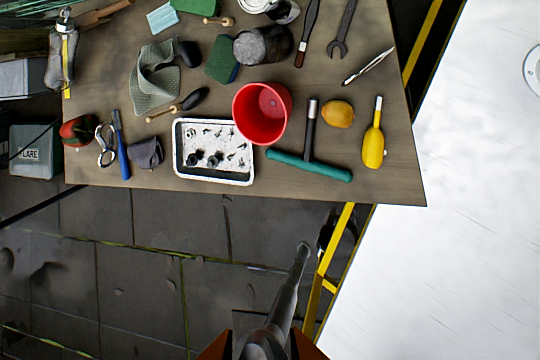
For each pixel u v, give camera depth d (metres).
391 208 0.626
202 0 0.650
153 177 0.703
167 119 0.703
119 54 0.775
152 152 0.677
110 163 0.735
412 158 0.510
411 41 1.197
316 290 0.999
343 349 0.637
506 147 0.564
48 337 1.782
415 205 0.503
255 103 0.606
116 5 0.710
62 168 1.441
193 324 1.443
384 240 0.626
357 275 0.639
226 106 0.649
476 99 0.588
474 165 0.580
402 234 0.615
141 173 0.717
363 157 0.515
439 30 1.165
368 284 0.630
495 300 0.551
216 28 0.674
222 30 0.668
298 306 1.272
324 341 0.652
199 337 1.426
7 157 1.542
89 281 1.702
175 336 1.474
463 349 0.562
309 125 0.561
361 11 0.562
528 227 0.543
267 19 0.630
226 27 0.665
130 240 1.621
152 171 0.706
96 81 0.797
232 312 1.367
